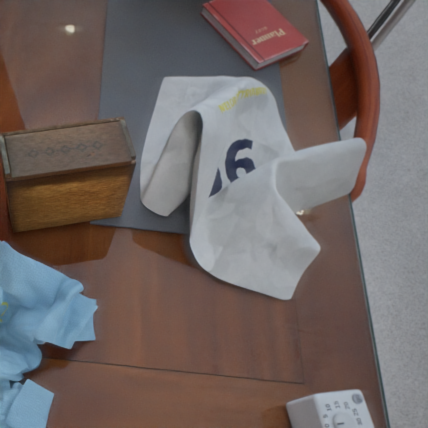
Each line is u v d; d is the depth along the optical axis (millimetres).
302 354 516
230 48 677
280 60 686
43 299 451
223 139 488
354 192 636
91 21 695
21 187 465
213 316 528
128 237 560
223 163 578
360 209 1610
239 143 577
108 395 487
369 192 1639
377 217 1601
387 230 1583
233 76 657
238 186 542
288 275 526
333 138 635
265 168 515
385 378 1386
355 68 716
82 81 649
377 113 665
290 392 499
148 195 551
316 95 663
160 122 613
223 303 535
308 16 725
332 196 556
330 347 521
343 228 581
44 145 460
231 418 485
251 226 516
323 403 431
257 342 519
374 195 1635
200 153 469
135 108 625
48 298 451
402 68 1880
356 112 721
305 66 684
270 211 504
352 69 737
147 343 511
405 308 1476
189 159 508
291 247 508
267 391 498
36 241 551
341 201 597
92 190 494
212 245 546
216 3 690
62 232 558
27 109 625
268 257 517
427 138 1748
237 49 673
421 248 1564
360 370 513
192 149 500
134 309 526
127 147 462
